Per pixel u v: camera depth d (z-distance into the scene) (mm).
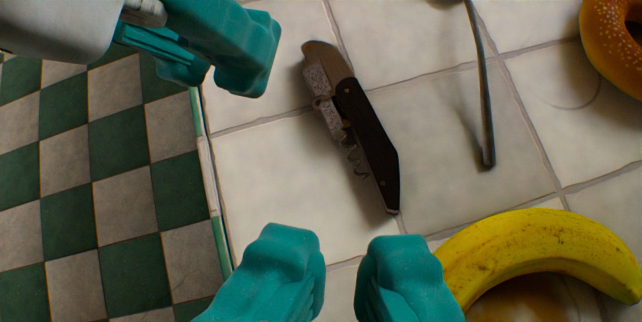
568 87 277
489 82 282
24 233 1179
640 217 242
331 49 283
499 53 289
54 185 1227
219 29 113
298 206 264
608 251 211
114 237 1155
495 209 253
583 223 218
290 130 281
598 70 270
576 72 280
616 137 261
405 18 304
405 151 270
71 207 1197
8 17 62
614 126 264
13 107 1346
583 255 212
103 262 1132
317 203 264
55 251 1152
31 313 1091
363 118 265
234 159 277
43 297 1106
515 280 237
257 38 137
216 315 88
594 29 260
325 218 260
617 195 248
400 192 262
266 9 317
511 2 303
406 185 263
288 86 292
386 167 253
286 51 302
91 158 1247
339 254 252
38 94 1352
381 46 298
